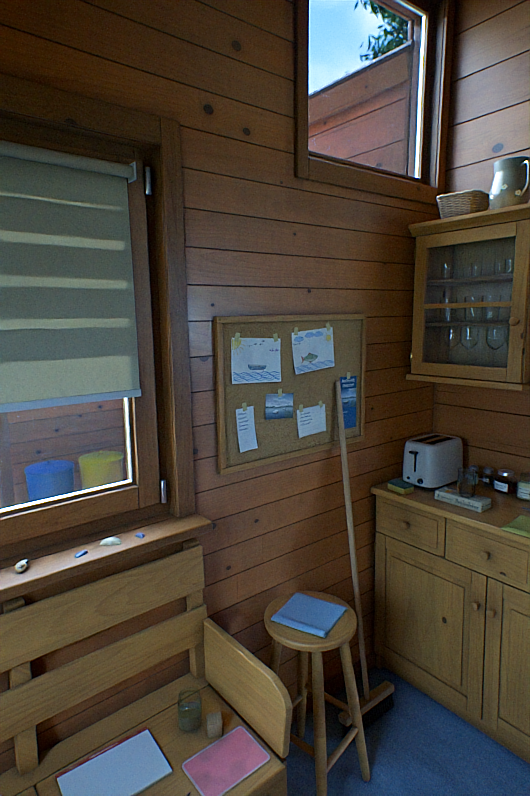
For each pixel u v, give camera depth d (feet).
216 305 5.268
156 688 5.349
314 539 6.620
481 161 7.041
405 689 7.257
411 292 7.311
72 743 4.654
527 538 5.564
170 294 4.869
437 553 6.550
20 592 4.021
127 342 4.755
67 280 4.366
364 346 6.709
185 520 5.146
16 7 3.891
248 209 5.384
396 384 7.342
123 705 5.128
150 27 4.534
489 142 6.925
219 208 5.161
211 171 5.057
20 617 4.223
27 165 4.092
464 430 7.643
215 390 5.381
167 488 5.335
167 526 5.008
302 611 5.573
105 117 4.317
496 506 6.437
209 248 5.147
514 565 5.774
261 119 5.360
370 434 7.100
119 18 4.358
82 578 4.701
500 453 7.256
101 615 4.650
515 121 6.650
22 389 4.234
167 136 4.677
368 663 7.602
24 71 3.961
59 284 4.329
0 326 4.084
